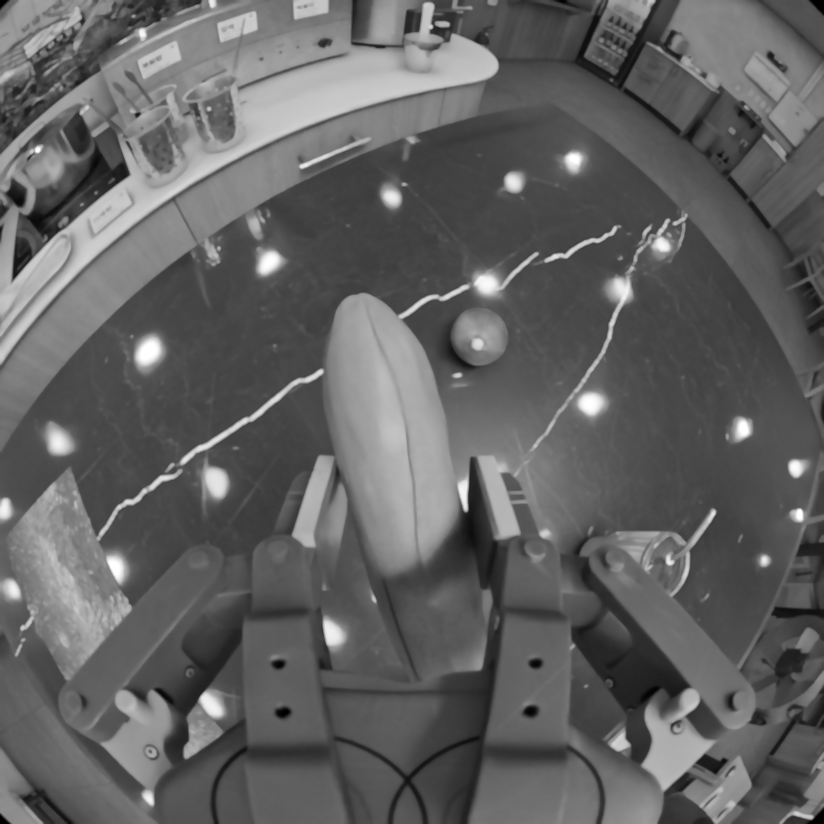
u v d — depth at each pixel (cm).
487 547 8.7
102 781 58.3
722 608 42.1
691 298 57.5
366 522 9.9
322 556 8.5
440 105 67.4
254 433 43.1
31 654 26.8
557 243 55.7
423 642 9.8
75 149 37.0
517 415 47.0
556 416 47.5
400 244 52.0
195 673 5.6
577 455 46.4
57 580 33.1
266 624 5.3
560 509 44.4
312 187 53.9
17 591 30.1
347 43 56.6
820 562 92.6
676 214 65.2
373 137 66.8
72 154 37.0
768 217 214.8
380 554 9.8
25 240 40.3
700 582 43.2
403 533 9.5
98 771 61.2
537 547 7.4
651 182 67.4
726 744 93.2
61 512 36.2
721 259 63.9
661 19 133.6
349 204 53.4
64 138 31.9
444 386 46.9
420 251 52.0
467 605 10.2
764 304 183.6
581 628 7.3
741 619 41.6
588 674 38.6
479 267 52.3
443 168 57.8
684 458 48.2
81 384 41.6
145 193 44.3
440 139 60.5
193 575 6.5
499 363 48.5
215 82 37.7
